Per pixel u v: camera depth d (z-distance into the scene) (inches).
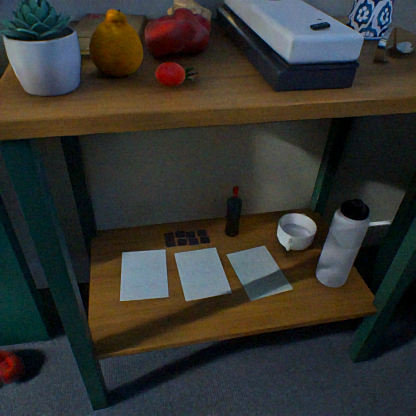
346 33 18.59
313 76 19.35
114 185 39.36
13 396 36.14
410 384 38.14
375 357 40.28
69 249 43.69
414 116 41.21
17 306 36.34
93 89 19.17
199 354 39.97
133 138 36.39
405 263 30.16
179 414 35.32
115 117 17.24
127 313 33.49
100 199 40.13
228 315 33.63
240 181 42.24
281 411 35.79
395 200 49.16
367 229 50.84
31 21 16.56
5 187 37.06
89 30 25.33
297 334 42.14
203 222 43.04
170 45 21.97
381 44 22.40
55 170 36.94
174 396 36.57
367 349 38.26
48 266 22.75
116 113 17.21
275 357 39.96
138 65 20.16
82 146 35.90
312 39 18.17
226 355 39.97
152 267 37.58
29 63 16.94
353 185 46.00
